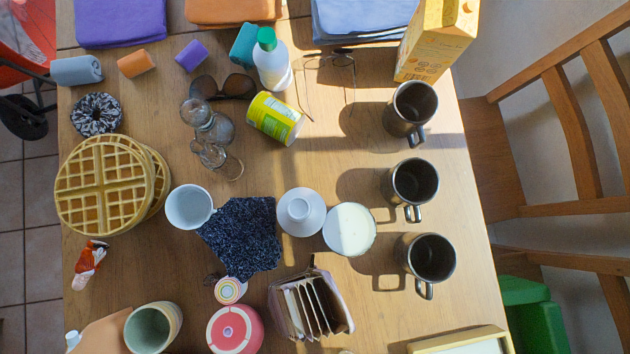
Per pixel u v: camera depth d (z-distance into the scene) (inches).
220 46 29.25
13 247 55.30
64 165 23.09
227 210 22.41
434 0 21.13
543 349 30.42
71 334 18.96
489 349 24.25
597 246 33.94
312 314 23.40
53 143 58.12
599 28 26.31
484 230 26.77
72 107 28.34
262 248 22.22
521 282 32.68
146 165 23.36
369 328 25.58
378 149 27.81
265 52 23.39
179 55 27.53
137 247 26.51
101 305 25.81
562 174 37.23
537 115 39.78
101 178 23.12
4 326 53.33
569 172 36.19
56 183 22.90
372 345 25.39
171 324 22.38
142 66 27.67
